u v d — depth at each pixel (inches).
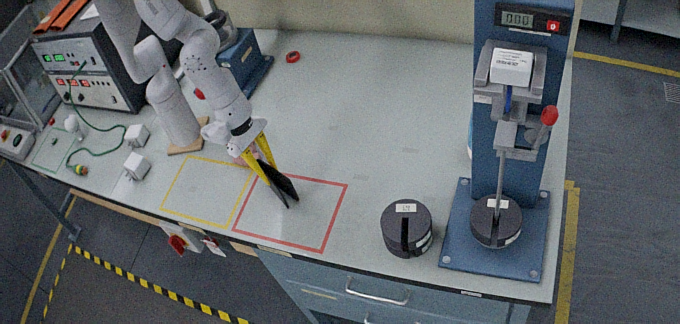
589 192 79.65
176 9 26.33
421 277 36.87
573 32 49.09
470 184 41.48
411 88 49.05
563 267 71.53
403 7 50.62
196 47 27.71
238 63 46.75
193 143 44.35
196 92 40.76
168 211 39.87
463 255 37.52
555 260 37.76
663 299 67.93
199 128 45.16
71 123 42.54
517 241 38.26
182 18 26.86
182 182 41.92
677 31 98.60
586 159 83.77
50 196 77.31
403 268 37.31
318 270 42.36
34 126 45.76
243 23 55.78
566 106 47.72
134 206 40.15
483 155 35.62
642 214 77.04
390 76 50.17
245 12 54.16
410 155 43.90
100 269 67.83
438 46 53.12
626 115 90.31
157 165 43.19
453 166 43.19
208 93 30.78
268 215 39.94
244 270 70.25
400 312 46.99
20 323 57.82
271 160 38.55
